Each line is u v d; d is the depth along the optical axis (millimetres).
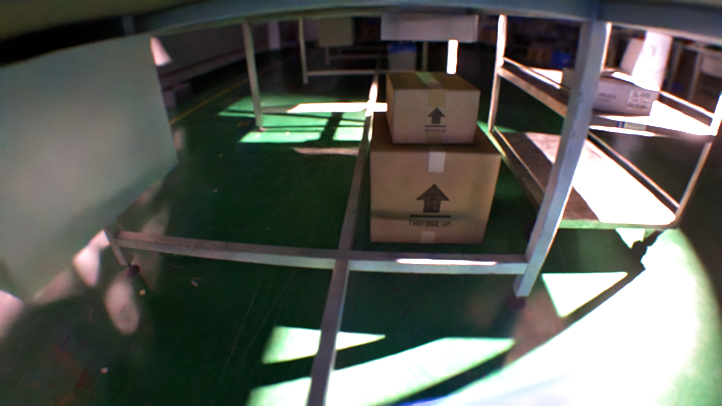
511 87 3220
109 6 328
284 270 989
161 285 931
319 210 1277
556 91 921
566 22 3395
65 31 435
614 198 941
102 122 433
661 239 944
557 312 759
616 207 893
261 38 6245
